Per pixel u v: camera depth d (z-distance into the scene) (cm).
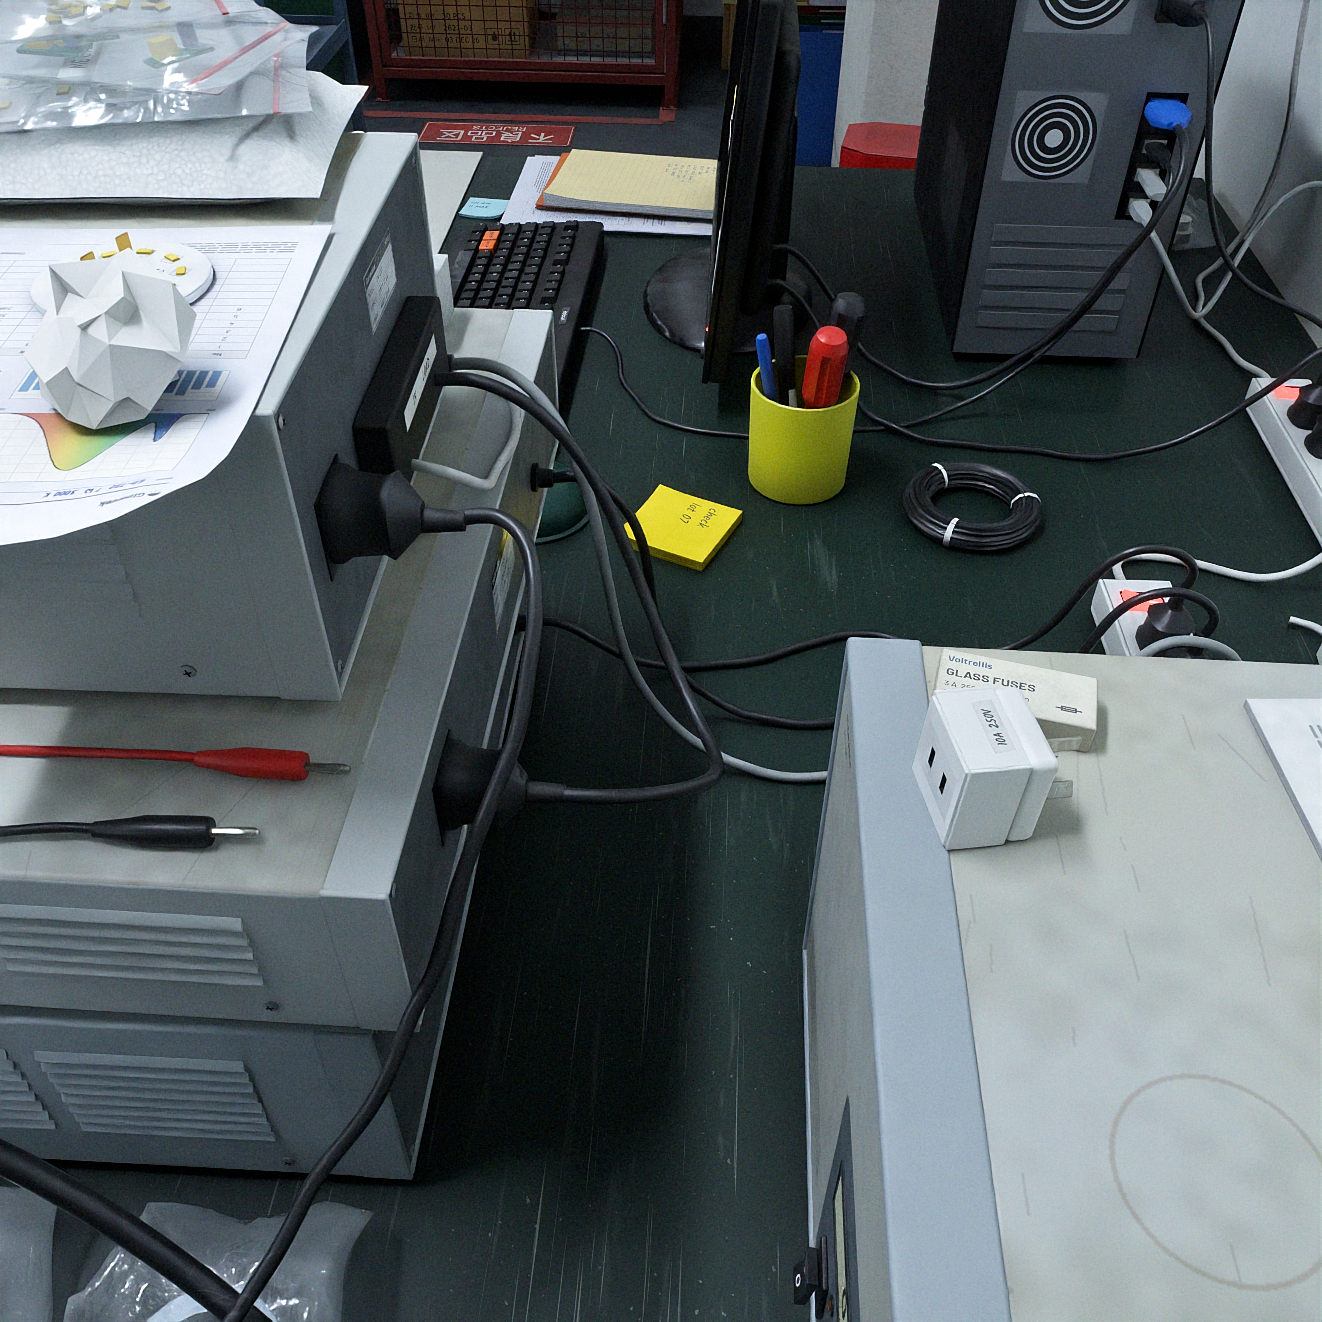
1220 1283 33.3
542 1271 56.6
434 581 55.5
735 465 105.3
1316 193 128.1
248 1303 44.9
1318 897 42.7
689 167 148.7
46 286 44.8
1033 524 96.8
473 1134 61.4
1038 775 41.7
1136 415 111.8
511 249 130.4
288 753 46.1
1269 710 48.8
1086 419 111.2
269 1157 57.6
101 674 47.9
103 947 45.6
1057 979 40.2
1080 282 112.2
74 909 44.3
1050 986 40.0
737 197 96.5
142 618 45.8
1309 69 130.8
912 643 52.1
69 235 49.1
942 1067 37.7
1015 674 48.8
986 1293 32.9
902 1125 36.4
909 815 45.1
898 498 101.9
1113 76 100.3
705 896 72.1
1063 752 47.7
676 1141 61.2
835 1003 51.6
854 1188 42.7
